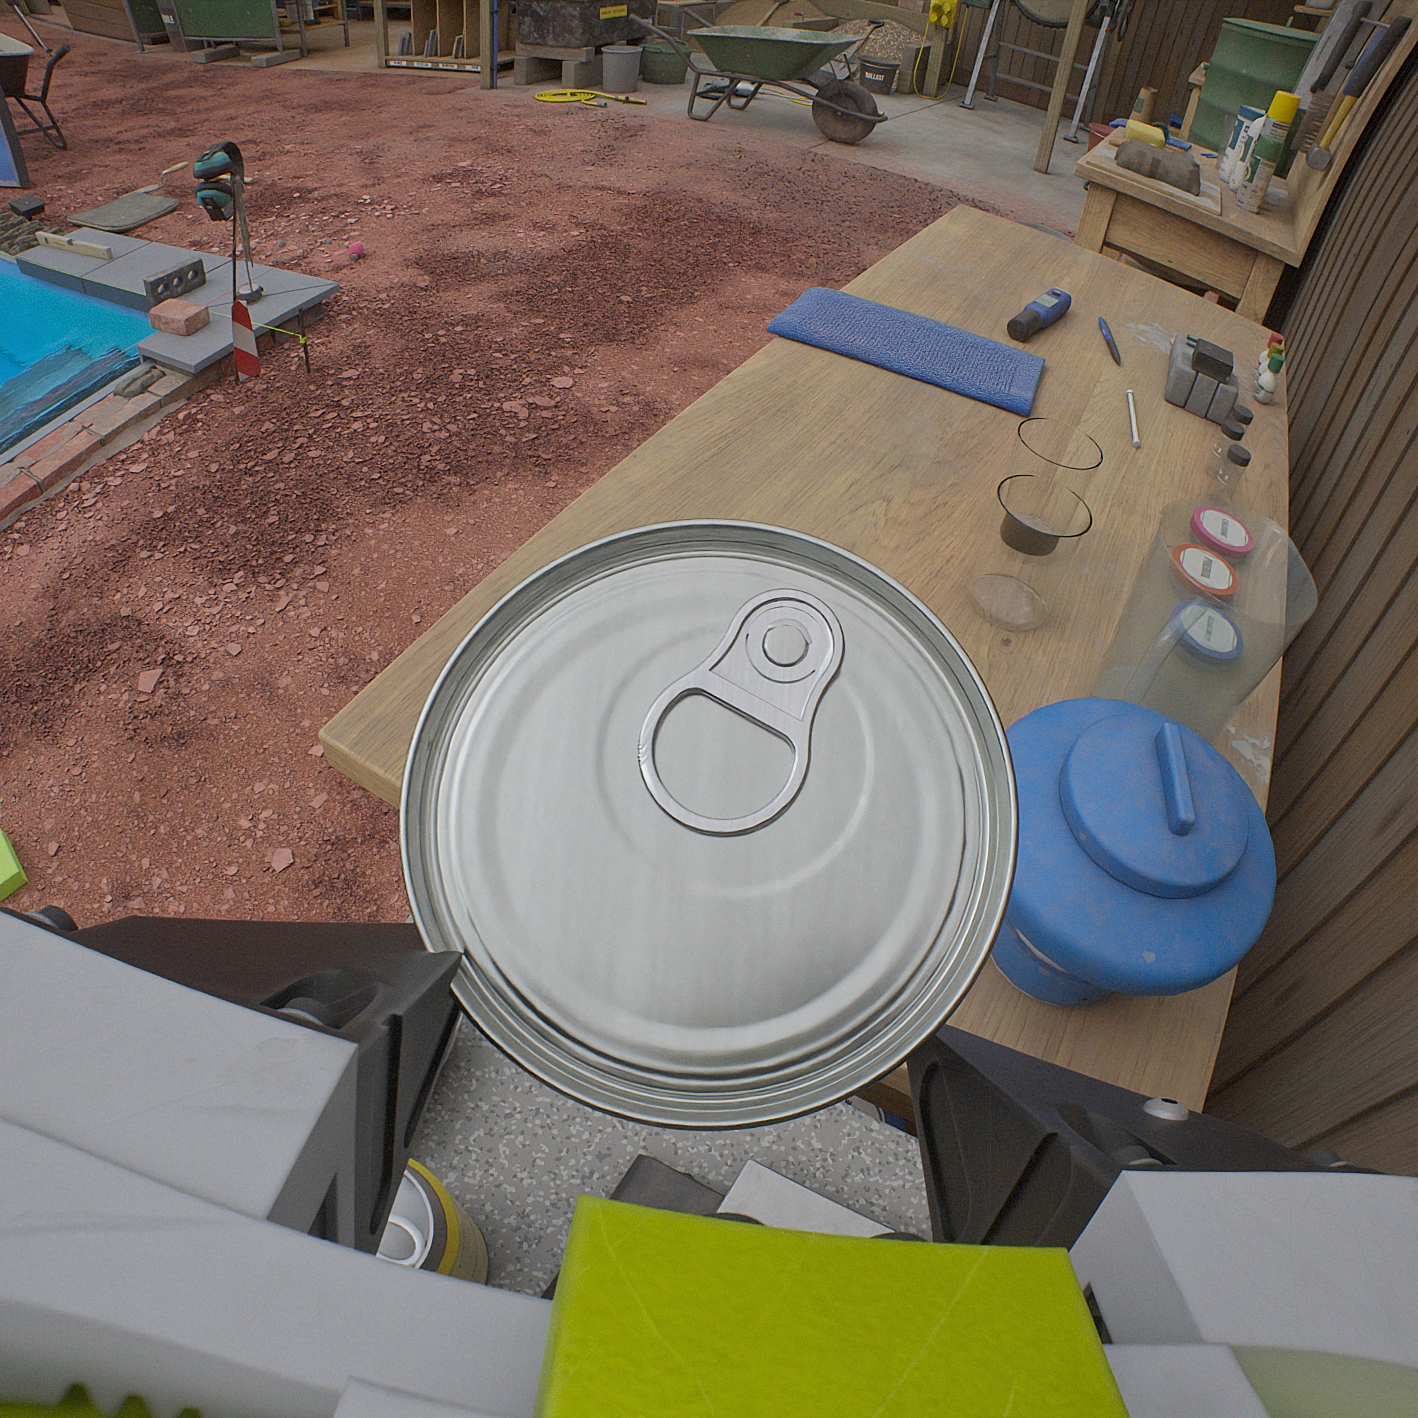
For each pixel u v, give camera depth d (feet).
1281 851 2.573
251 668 5.711
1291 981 2.057
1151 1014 1.643
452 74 17.883
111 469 7.051
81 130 15.319
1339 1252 0.197
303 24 19.665
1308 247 5.950
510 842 0.377
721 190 12.261
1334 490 3.457
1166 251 6.203
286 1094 0.189
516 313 9.093
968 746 0.381
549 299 9.388
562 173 12.447
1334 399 3.860
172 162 13.491
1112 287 4.089
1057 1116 0.294
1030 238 4.405
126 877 4.619
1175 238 6.088
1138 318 3.860
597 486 2.554
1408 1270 0.194
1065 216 13.580
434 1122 1.363
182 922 0.283
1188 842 1.292
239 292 8.335
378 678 2.039
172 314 7.883
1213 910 1.304
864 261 10.819
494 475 7.213
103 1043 0.180
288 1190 0.167
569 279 9.754
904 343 3.249
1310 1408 0.171
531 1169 1.332
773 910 0.368
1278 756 2.981
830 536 2.492
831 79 18.624
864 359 3.156
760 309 9.545
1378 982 1.602
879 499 2.625
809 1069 0.351
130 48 21.958
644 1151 1.370
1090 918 1.302
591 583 0.402
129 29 22.355
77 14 23.007
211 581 6.192
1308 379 4.606
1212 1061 1.575
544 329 8.872
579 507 2.486
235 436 7.398
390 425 7.607
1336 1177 0.229
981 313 3.600
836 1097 0.337
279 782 5.161
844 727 0.386
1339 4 5.690
